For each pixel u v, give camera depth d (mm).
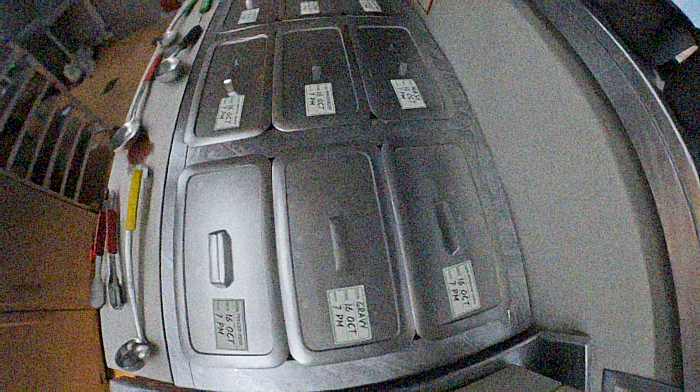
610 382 126
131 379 216
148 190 327
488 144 424
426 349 273
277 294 288
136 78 1558
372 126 388
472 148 387
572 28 158
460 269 312
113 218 293
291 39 465
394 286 300
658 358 80
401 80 429
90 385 541
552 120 258
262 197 332
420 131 391
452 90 433
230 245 309
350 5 532
